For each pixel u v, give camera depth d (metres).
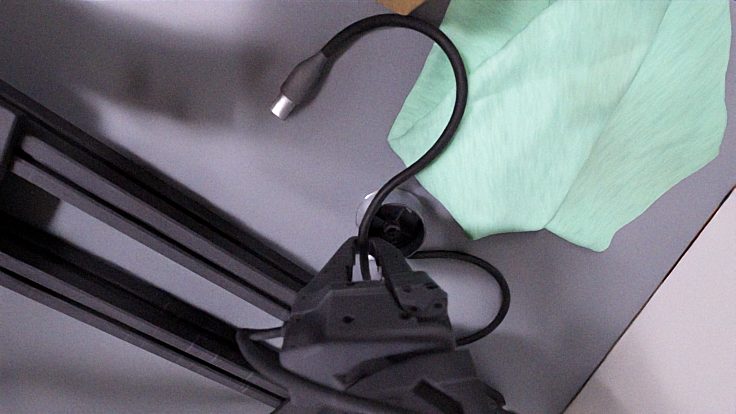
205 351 0.246
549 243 0.242
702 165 0.210
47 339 0.278
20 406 0.320
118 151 0.204
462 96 0.169
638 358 0.272
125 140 0.200
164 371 0.300
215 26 0.173
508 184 0.188
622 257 0.250
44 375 0.300
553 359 0.303
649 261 0.252
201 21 0.172
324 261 0.246
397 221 0.216
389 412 0.079
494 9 0.169
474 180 0.191
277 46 0.178
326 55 0.171
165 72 0.183
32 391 0.310
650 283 0.262
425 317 0.116
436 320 0.117
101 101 0.190
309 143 0.204
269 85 0.187
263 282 0.216
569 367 0.309
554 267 0.253
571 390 0.326
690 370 0.233
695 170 0.212
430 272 0.253
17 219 0.222
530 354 0.299
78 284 0.219
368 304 0.120
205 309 0.266
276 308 0.227
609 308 0.274
